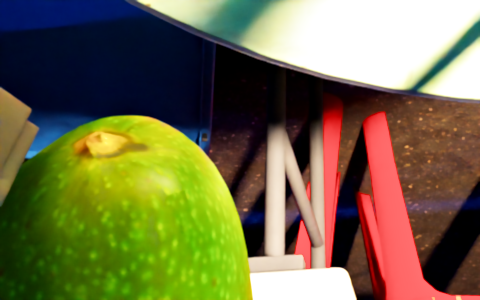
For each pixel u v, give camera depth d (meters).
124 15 1.207
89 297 0.102
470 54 0.574
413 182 2.180
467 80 0.596
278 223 1.106
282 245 1.096
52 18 1.217
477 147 2.042
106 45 1.261
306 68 0.590
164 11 0.549
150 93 1.353
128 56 1.280
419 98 1.894
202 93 1.348
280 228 1.105
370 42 0.567
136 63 1.293
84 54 1.280
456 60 0.579
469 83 0.599
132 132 0.114
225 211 0.112
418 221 2.342
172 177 0.107
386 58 0.580
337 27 0.556
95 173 0.107
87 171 0.107
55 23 1.225
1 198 0.099
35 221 0.105
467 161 2.093
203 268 0.106
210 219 0.108
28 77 1.329
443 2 0.534
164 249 0.103
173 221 0.104
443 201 2.251
